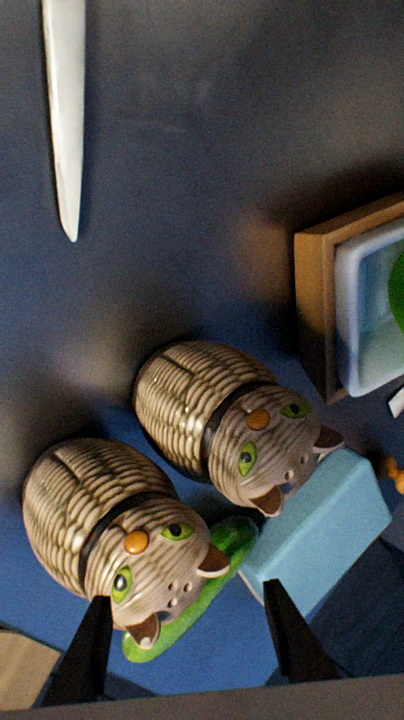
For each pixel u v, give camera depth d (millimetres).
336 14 340
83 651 175
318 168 369
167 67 298
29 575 350
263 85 330
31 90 268
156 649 382
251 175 344
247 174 342
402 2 363
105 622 192
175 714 113
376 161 392
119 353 334
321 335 368
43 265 295
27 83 266
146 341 341
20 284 292
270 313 385
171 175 317
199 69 307
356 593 2391
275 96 336
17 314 296
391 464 488
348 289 344
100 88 283
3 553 336
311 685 118
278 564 410
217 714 112
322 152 366
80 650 175
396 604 2591
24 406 314
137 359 342
